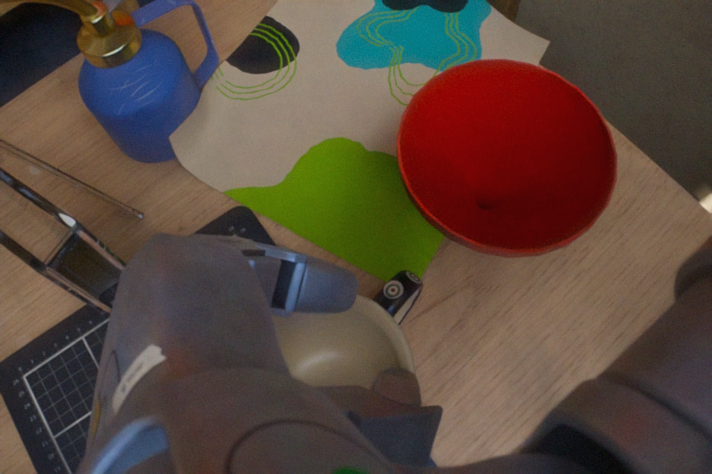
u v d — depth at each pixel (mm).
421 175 318
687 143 949
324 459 75
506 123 341
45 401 367
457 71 322
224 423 83
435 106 327
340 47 469
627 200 410
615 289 386
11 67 544
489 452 350
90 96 369
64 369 375
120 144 413
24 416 363
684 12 789
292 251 230
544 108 329
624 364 93
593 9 928
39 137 449
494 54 461
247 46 471
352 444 85
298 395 99
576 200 309
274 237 409
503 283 390
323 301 233
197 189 425
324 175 425
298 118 444
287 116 445
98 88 362
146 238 412
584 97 309
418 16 478
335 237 406
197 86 439
